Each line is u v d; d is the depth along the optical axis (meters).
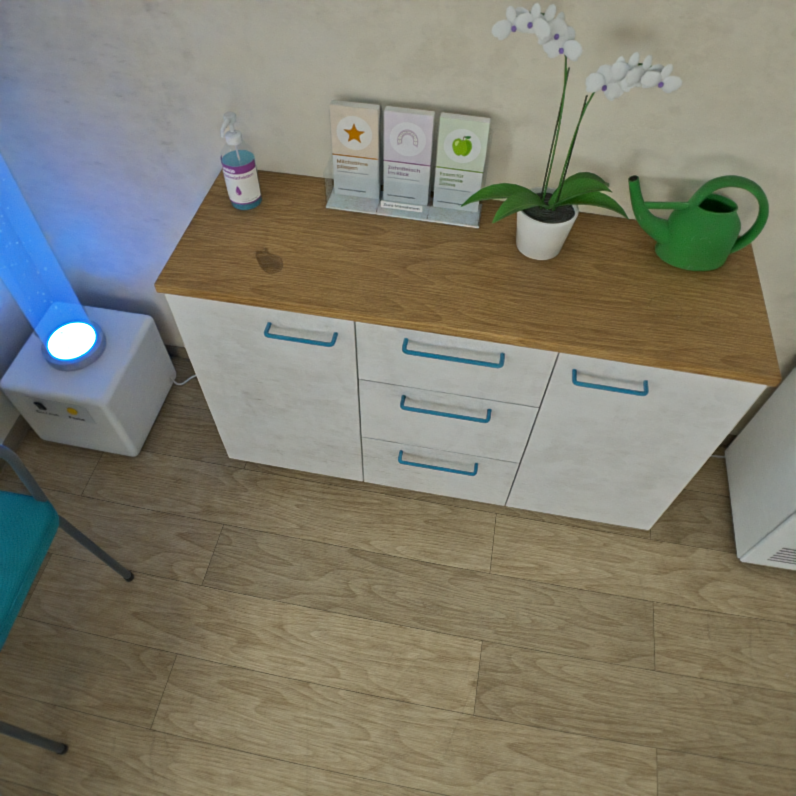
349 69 1.235
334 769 1.453
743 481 1.792
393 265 1.287
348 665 1.592
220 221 1.359
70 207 1.677
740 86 1.117
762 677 1.583
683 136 1.217
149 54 1.280
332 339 1.265
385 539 1.792
